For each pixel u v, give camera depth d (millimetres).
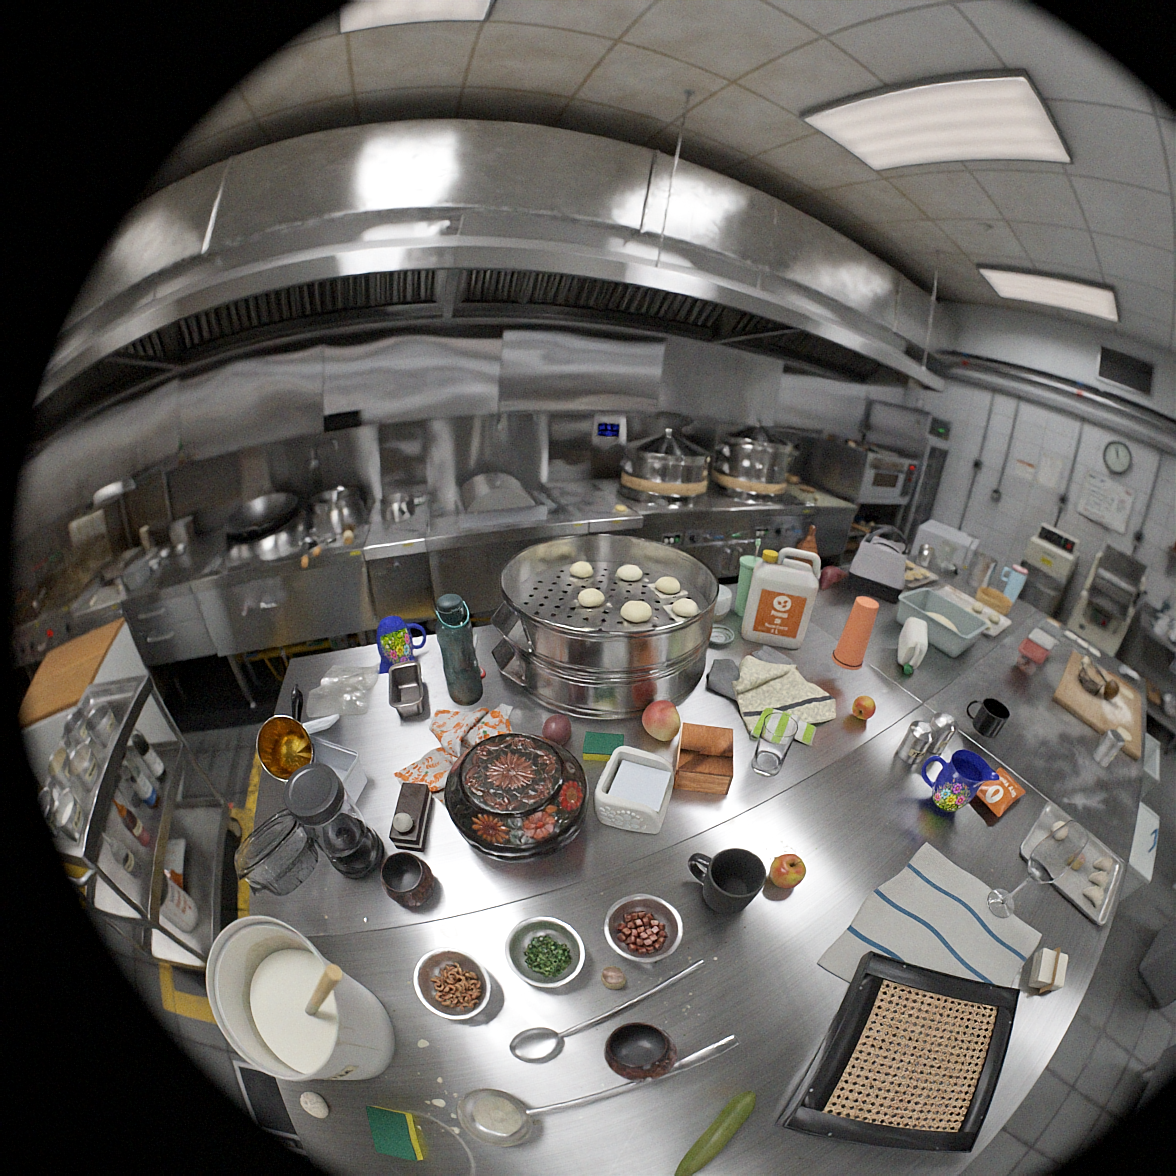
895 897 556
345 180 788
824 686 1100
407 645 888
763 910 544
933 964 427
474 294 1784
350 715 730
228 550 1180
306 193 699
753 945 487
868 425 4085
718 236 1925
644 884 569
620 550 1256
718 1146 180
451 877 502
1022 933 437
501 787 548
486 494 1911
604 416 2642
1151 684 2095
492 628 1131
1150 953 535
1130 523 2387
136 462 857
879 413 3991
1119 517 2476
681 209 1737
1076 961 338
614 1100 247
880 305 2773
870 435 4152
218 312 849
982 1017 298
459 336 1987
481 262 1178
